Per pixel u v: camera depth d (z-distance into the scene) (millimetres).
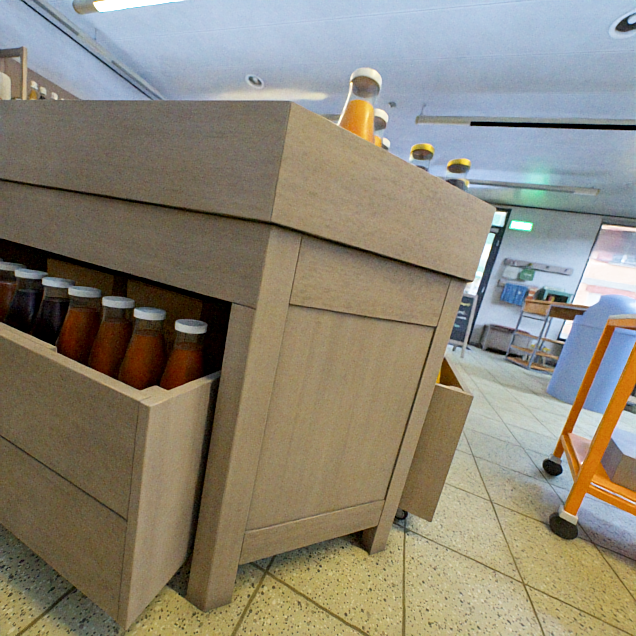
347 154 391
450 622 578
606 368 2379
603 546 882
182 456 426
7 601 467
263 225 386
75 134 479
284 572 604
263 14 2135
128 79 3429
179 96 3564
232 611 518
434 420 698
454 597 629
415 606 594
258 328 413
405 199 451
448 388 680
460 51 2087
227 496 465
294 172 367
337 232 415
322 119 365
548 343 4742
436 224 491
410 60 2263
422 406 623
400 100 2755
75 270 771
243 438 450
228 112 374
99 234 501
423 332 571
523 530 876
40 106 503
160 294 692
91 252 513
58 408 410
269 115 354
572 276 4540
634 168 3022
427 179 459
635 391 2947
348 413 540
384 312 509
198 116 391
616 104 2255
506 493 1041
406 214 459
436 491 714
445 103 2662
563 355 2656
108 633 455
